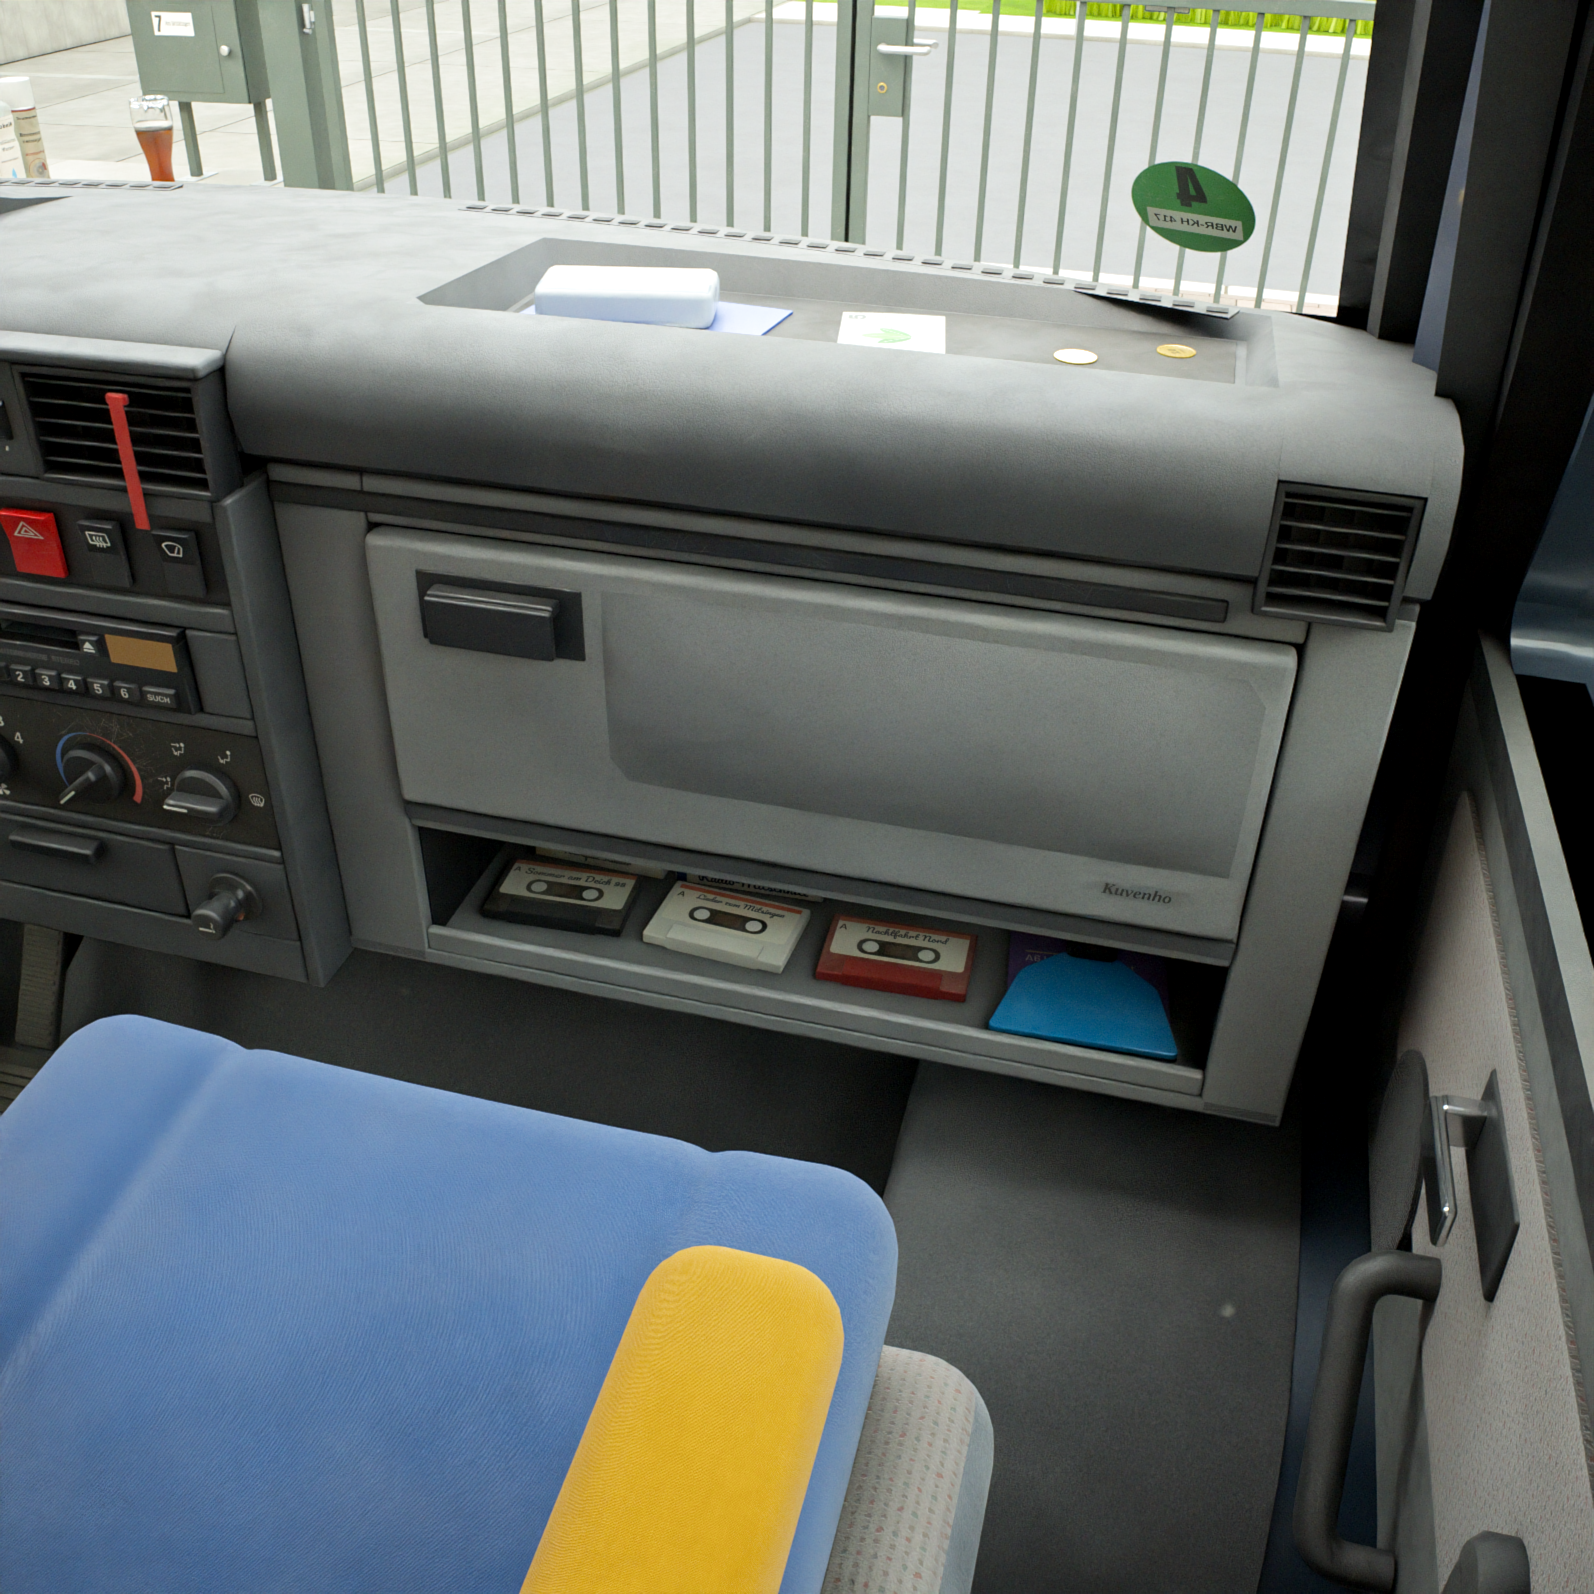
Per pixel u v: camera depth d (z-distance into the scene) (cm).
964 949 103.0
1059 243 400.0
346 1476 51.5
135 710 93.3
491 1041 138.0
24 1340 55.4
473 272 90.1
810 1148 131.4
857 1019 96.8
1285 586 73.4
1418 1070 85.1
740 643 82.0
